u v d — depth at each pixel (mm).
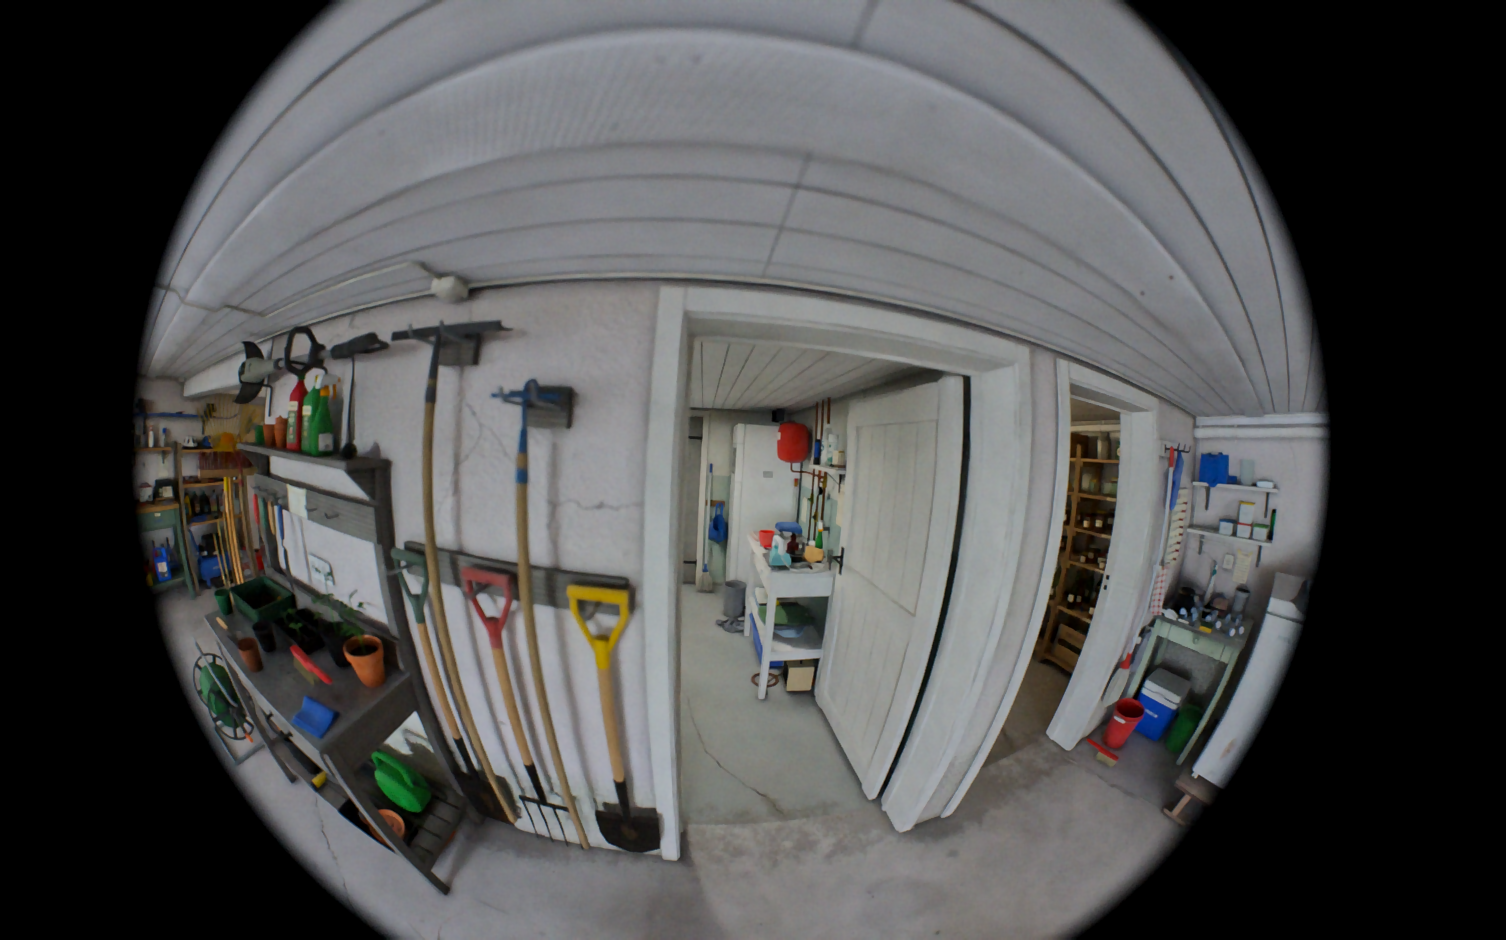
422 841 376
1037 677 1703
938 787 858
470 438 737
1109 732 815
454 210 404
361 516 636
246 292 288
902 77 186
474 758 736
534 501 753
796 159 362
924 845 725
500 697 744
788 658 1983
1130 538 1002
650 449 748
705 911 527
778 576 1938
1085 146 172
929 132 247
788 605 2488
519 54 157
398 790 461
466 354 706
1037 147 202
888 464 1504
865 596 1553
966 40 126
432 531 626
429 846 373
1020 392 813
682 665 2323
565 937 293
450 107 187
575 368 754
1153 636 891
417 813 476
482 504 741
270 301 403
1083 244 322
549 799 756
